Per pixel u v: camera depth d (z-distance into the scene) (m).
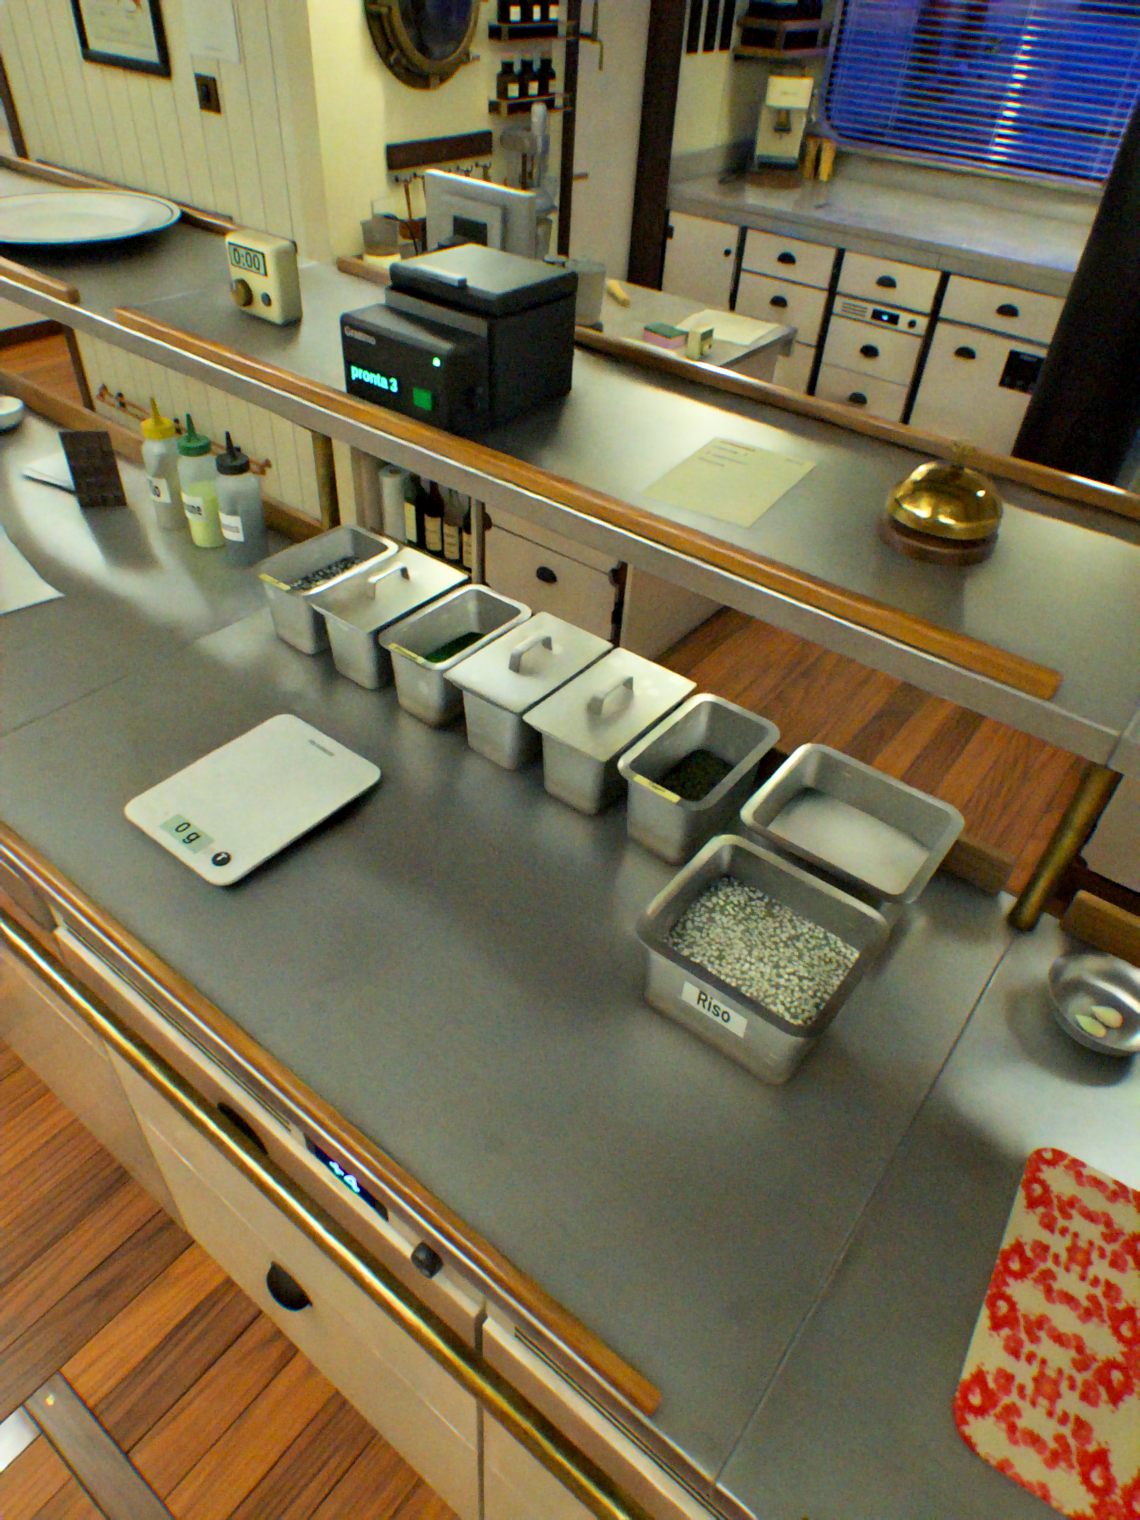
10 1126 1.714
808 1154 0.781
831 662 2.938
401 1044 0.838
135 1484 1.340
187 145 2.758
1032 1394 0.657
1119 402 2.700
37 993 1.265
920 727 2.717
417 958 0.907
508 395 0.821
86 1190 1.637
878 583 0.660
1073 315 2.667
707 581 0.673
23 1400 1.407
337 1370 1.271
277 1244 1.108
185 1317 1.501
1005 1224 0.747
